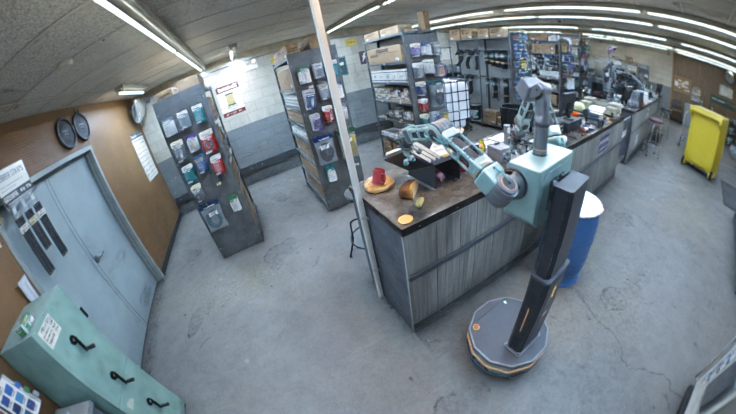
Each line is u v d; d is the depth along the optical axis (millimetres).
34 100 866
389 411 1498
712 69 2738
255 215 3932
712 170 2231
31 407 416
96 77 1464
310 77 2744
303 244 3246
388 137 4736
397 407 1512
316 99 3016
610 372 1211
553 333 1643
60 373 657
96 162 2150
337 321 2214
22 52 380
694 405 534
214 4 1407
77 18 548
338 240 3182
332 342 2043
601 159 2542
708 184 2264
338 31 4720
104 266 2007
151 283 2924
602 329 1499
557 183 851
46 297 774
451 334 1897
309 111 3047
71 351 773
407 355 1832
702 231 1693
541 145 895
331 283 2612
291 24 3102
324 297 2472
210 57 3454
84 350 881
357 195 1778
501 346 1466
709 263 1352
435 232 1567
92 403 761
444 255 1707
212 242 3724
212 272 3098
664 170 2949
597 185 2783
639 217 2302
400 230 1451
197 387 1766
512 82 4569
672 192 2447
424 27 3175
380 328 2080
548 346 1574
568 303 1803
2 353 405
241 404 1638
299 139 3986
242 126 4804
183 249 3732
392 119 4353
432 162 1635
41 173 1169
